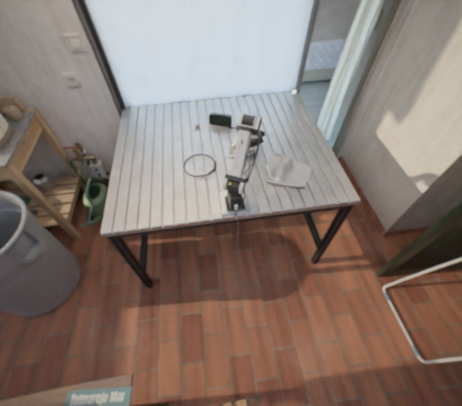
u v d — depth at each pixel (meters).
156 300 1.775
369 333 1.631
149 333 1.652
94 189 2.197
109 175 2.289
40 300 1.605
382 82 1.850
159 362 1.556
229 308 1.734
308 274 1.865
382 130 1.902
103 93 1.703
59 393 0.886
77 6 1.363
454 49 1.347
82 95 1.696
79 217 2.203
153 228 1.216
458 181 1.564
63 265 1.681
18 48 1.456
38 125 1.734
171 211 1.256
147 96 1.765
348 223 2.118
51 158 2.062
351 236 2.045
